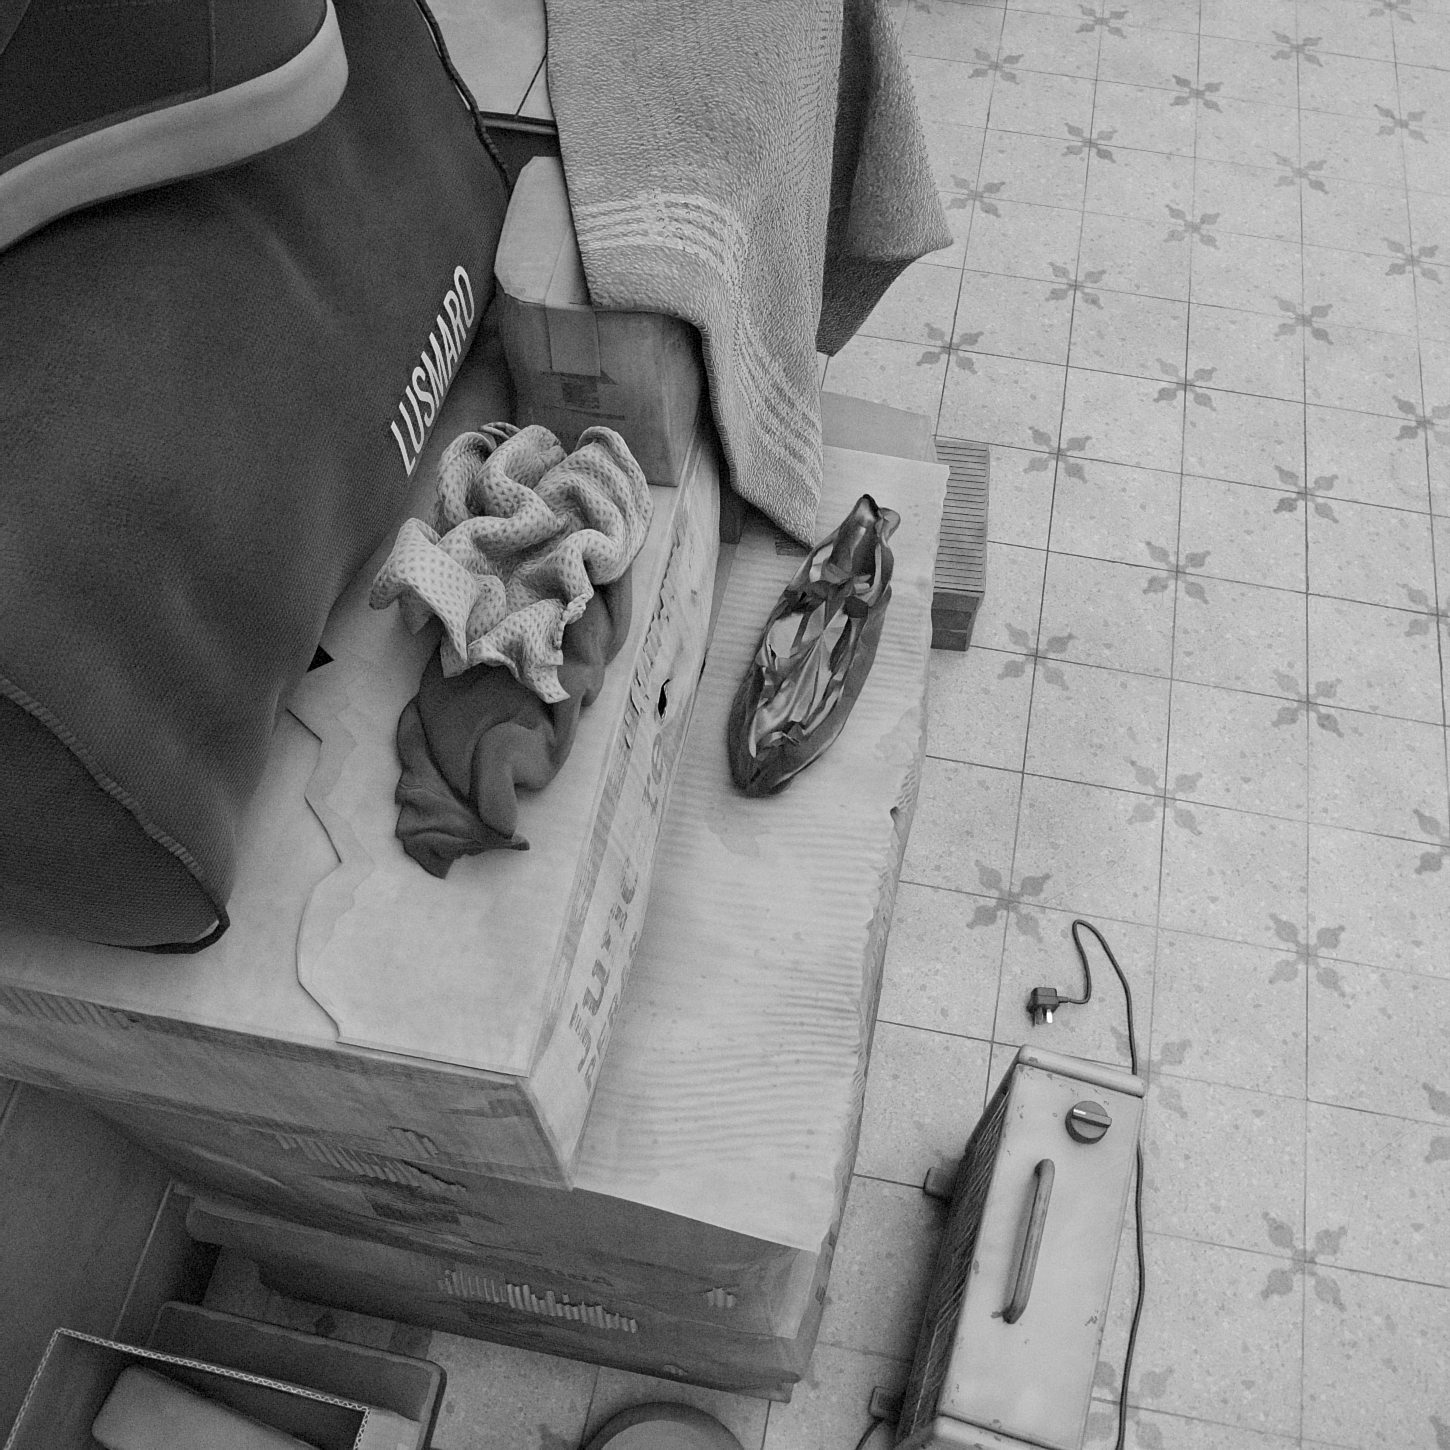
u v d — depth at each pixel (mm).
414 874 724
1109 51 2882
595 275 727
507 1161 829
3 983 699
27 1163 1241
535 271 752
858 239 1126
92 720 525
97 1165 1370
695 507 914
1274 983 1882
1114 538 2252
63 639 508
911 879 1959
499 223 818
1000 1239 1336
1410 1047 1837
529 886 720
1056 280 2544
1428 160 2718
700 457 918
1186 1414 1620
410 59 718
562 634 699
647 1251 1000
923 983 1884
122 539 529
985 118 2771
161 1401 1165
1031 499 2292
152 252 560
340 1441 1218
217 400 572
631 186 772
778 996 958
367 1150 875
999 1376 1276
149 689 565
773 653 1003
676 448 833
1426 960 1897
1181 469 2324
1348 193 2667
